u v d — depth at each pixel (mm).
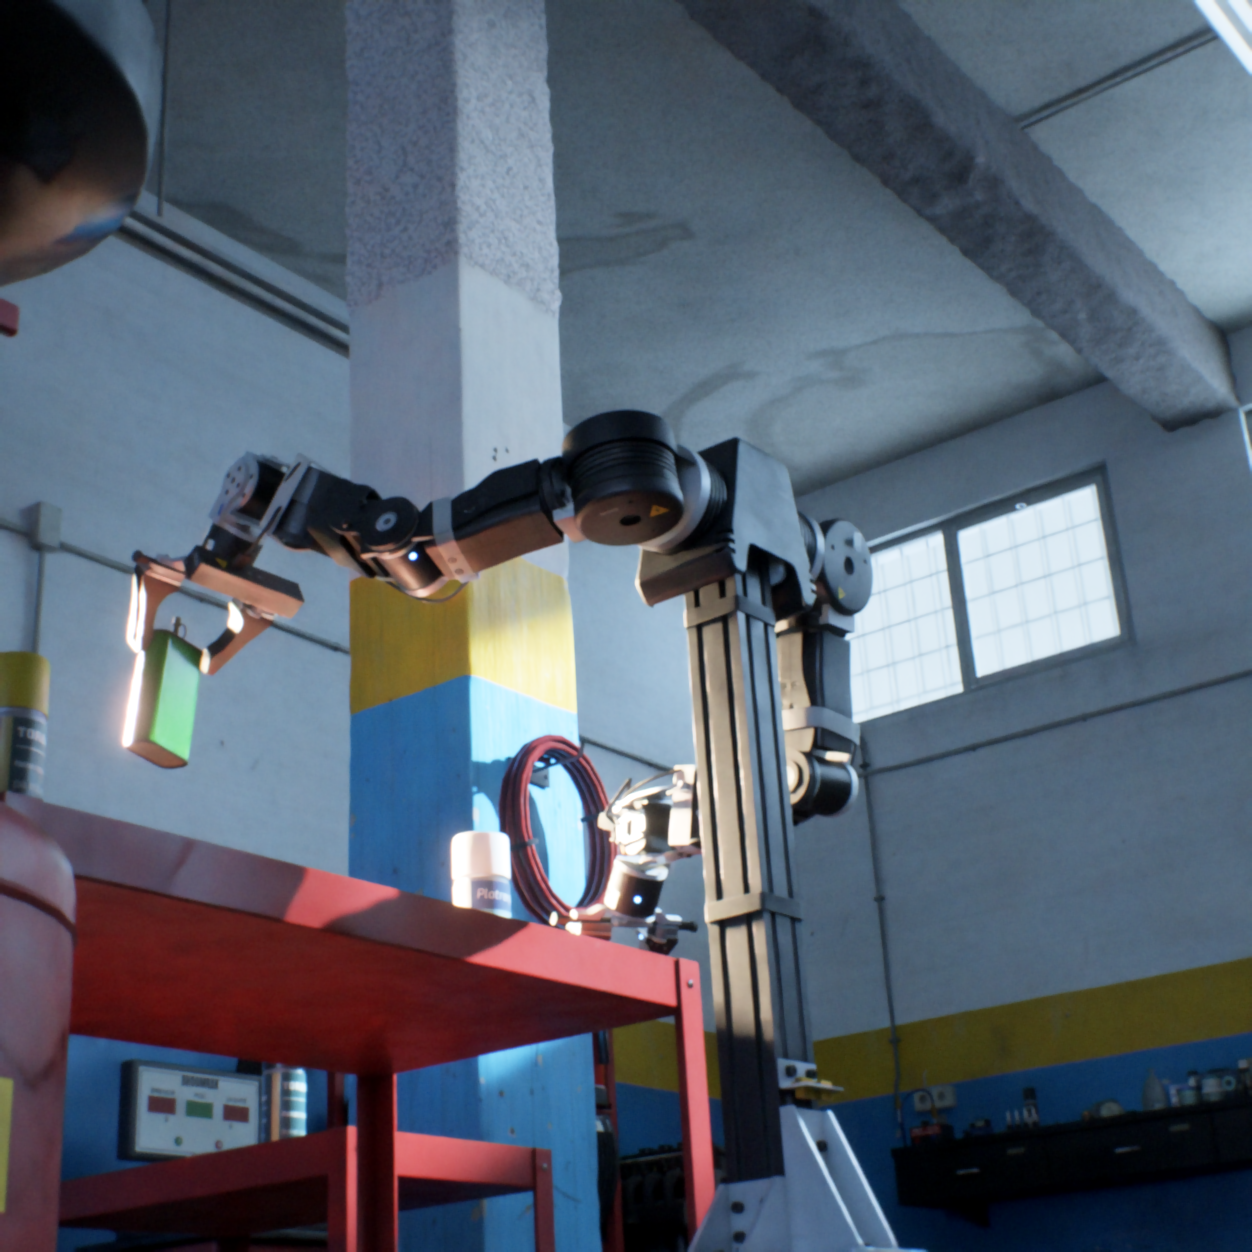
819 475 8854
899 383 8109
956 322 7682
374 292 3786
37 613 5683
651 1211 6264
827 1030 8153
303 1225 2946
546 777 3414
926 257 7240
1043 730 7911
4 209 1175
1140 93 6405
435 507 1776
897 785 8274
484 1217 2988
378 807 3385
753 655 1788
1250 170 6840
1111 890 7532
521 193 3902
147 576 1900
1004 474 8374
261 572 1918
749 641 1799
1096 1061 7376
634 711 8073
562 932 1958
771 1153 1616
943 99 6002
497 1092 3091
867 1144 7886
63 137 1154
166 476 6297
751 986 1664
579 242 7025
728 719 1760
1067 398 8282
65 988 982
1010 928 7756
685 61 6130
